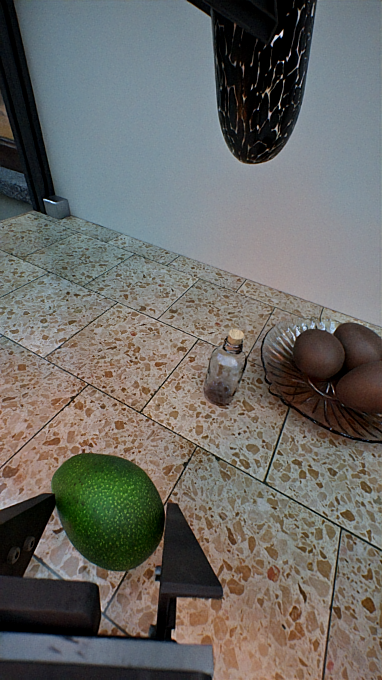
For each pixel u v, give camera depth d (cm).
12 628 8.1
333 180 39.8
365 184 38.4
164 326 43.0
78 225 64.2
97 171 57.2
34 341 38.2
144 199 55.8
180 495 26.6
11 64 49.1
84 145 55.1
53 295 45.6
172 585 8.7
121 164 53.7
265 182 43.9
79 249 56.7
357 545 25.2
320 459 30.5
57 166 61.2
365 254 43.2
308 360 34.6
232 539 24.5
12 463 27.1
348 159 37.7
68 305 44.2
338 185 39.8
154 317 44.3
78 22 43.5
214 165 46.0
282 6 17.9
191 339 41.6
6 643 7.3
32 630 8.1
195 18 36.9
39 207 66.7
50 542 23.1
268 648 20.2
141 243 61.2
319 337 34.8
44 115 55.5
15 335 38.7
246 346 41.8
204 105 41.9
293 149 39.9
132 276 51.8
